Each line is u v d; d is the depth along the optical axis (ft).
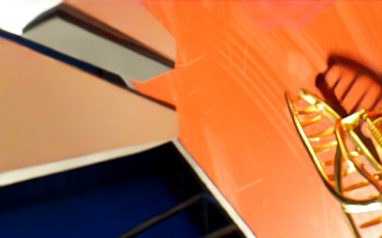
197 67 1.181
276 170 0.982
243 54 1.032
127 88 0.415
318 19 0.852
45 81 0.350
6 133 0.316
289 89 0.928
